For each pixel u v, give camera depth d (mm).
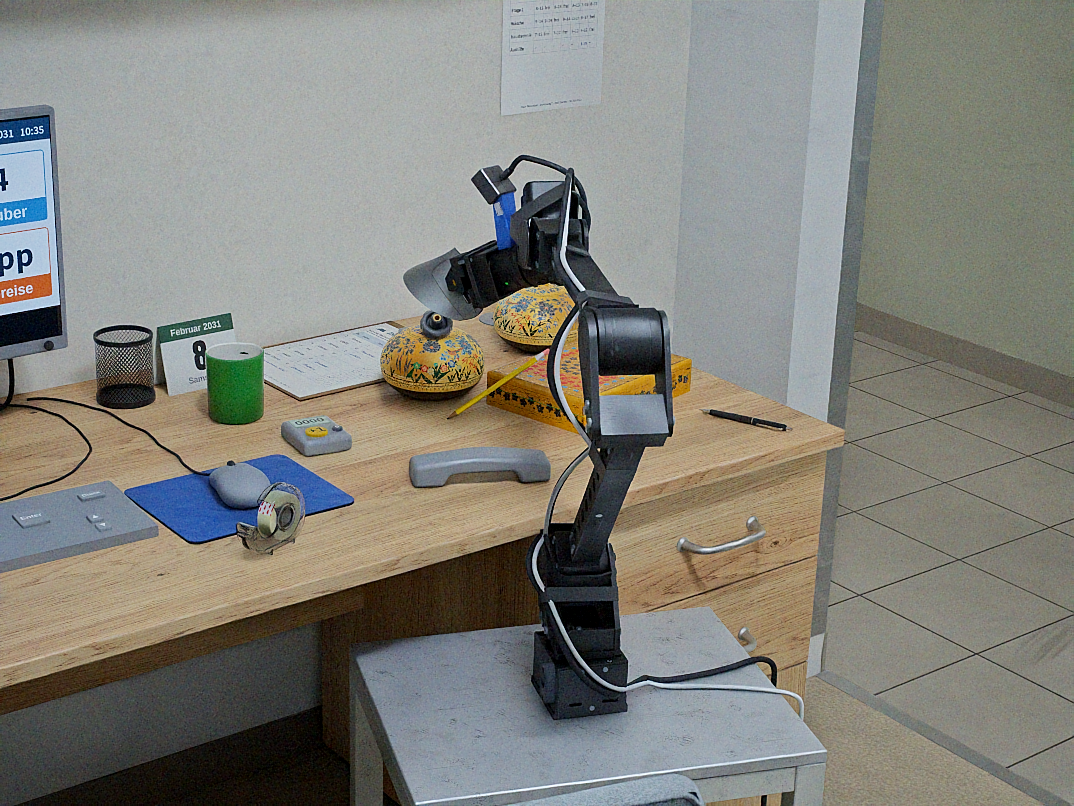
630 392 2648
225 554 2192
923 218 5213
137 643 2016
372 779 2361
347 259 2953
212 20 2689
